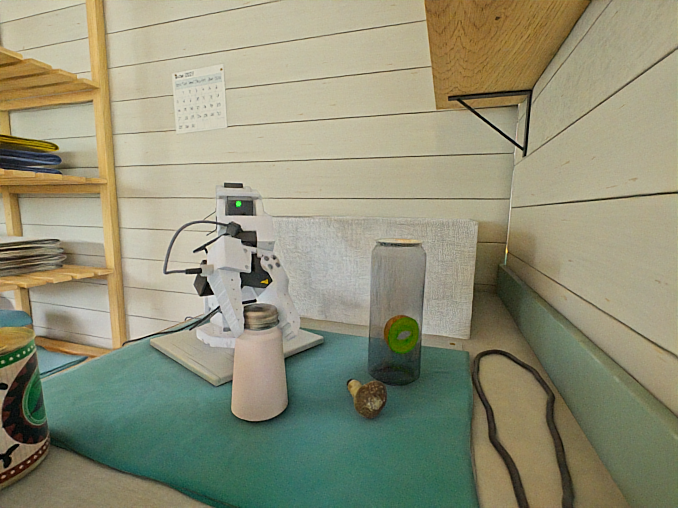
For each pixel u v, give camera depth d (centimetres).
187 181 120.7
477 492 25.5
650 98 28.5
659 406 23.9
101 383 39.9
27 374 26.1
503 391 41.1
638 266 28.8
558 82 54.4
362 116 99.0
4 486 25.0
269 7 103.5
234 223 35.3
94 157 132.8
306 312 68.1
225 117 112.7
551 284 51.7
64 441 29.8
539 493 26.1
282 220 67.3
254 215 40.4
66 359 124.0
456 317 58.2
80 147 134.5
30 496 24.5
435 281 58.7
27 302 155.1
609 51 36.8
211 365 42.6
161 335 55.1
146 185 126.6
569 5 43.4
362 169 100.9
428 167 95.1
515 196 83.8
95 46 121.6
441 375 43.0
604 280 34.7
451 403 36.7
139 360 46.1
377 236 61.2
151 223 128.2
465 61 59.7
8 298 160.6
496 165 89.7
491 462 29.3
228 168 114.9
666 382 24.4
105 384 39.7
